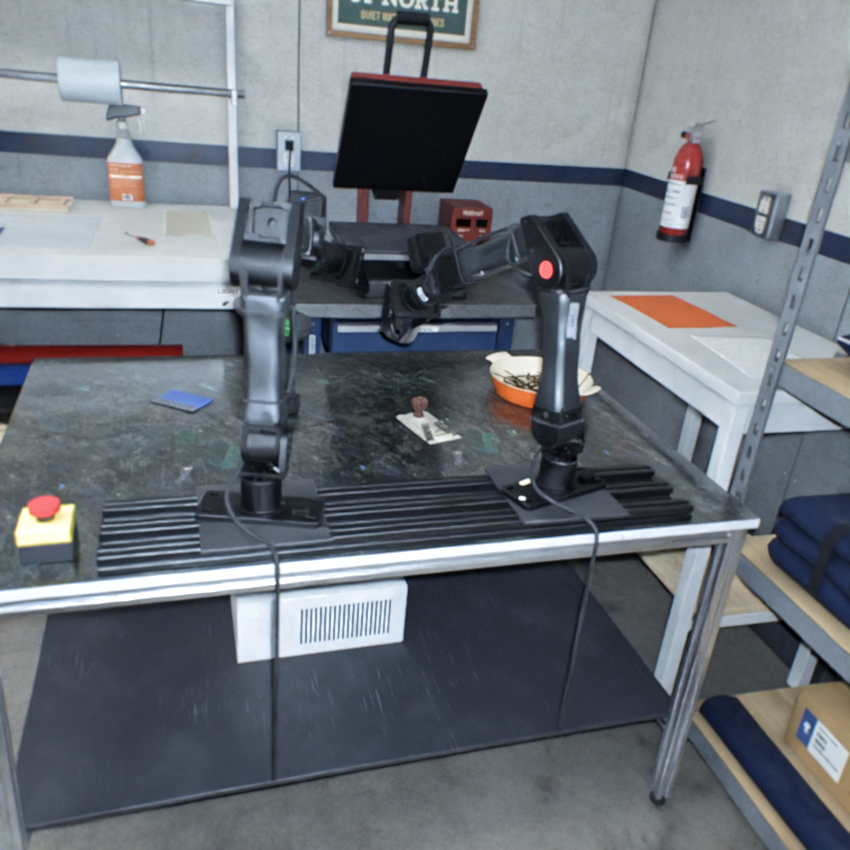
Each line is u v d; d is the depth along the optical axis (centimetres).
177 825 158.7
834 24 194.4
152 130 243.1
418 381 188.0
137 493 132.2
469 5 251.1
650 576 250.3
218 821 160.2
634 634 223.8
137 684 160.3
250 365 113.2
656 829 167.3
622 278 292.2
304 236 124.3
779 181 213.3
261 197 259.5
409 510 129.4
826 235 198.3
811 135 202.2
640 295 221.7
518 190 281.0
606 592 240.6
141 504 123.6
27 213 220.9
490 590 198.1
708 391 171.4
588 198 289.1
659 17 264.6
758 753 170.0
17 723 178.3
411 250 149.5
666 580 196.5
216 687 161.2
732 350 183.3
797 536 153.5
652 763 182.9
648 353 193.6
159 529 118.2
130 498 130.6
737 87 228.4
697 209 247.8
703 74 243.1
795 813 157.7
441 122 224.8
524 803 170.0
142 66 235.4
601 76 271.6
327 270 145.0
